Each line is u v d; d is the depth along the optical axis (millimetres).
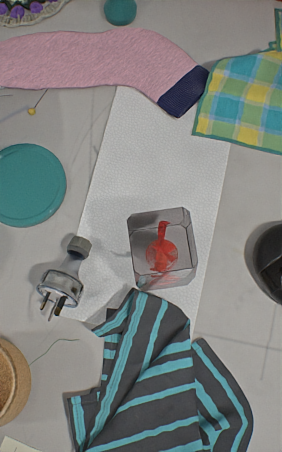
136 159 532
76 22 585
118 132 541
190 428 441
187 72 550
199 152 532
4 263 510
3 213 515
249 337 483
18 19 581
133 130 541
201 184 523
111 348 483
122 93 554
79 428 456
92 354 483
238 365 476
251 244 507
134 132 541
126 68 554
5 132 549
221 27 577
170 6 587
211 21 580
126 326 471
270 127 540
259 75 530
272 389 469
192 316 487
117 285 497
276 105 547
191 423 443
